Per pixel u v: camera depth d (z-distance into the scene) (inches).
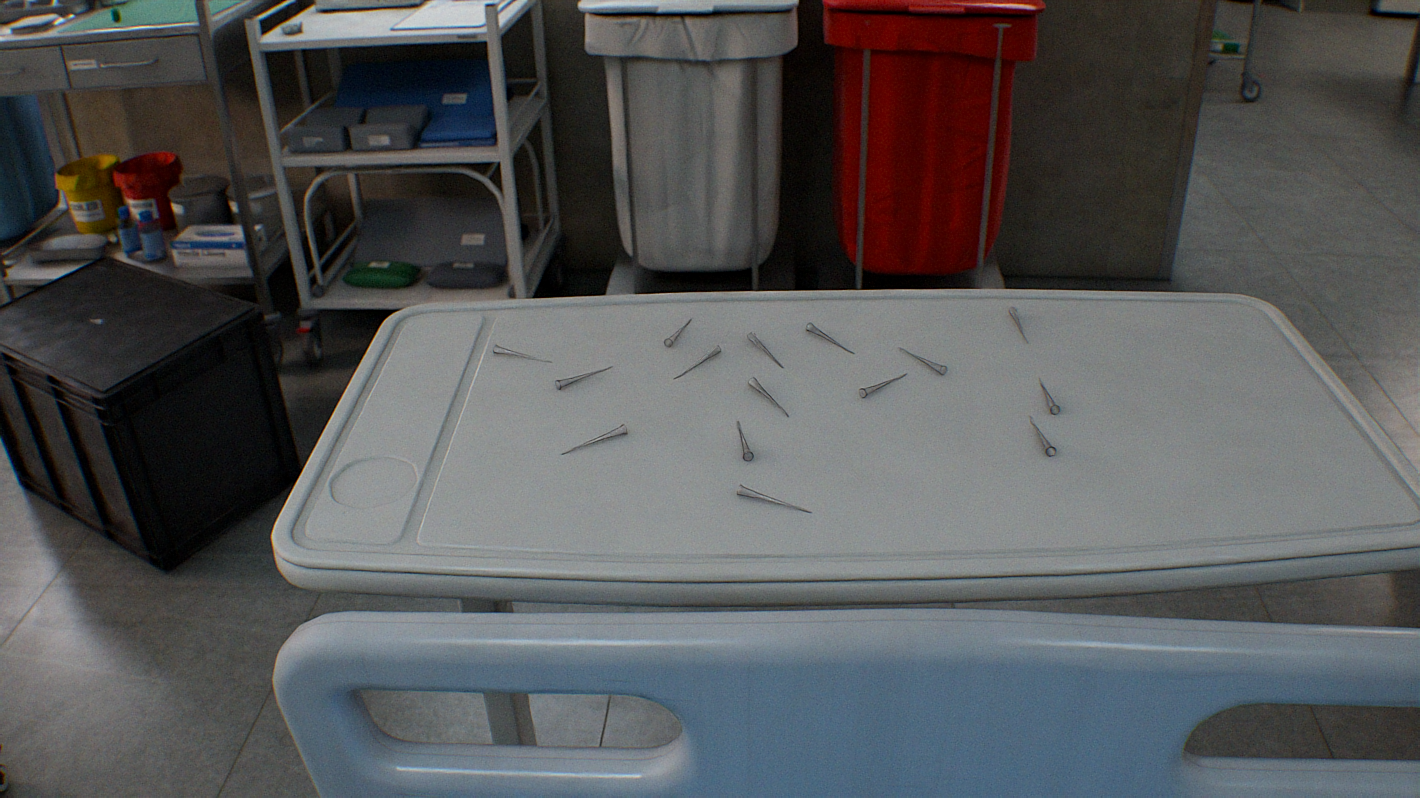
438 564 30.22
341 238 118.71
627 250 111.50
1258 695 26.63
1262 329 40.23
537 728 70.76
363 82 111.88
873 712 27.86
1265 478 32.27
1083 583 29.42
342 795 31.75
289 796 65.91
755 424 35.87
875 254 106.53
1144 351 39.08
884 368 38.62
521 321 42.45
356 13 104.54
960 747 28.31
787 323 41.64
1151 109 113.55
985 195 99.98
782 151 120.01
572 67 117.16
